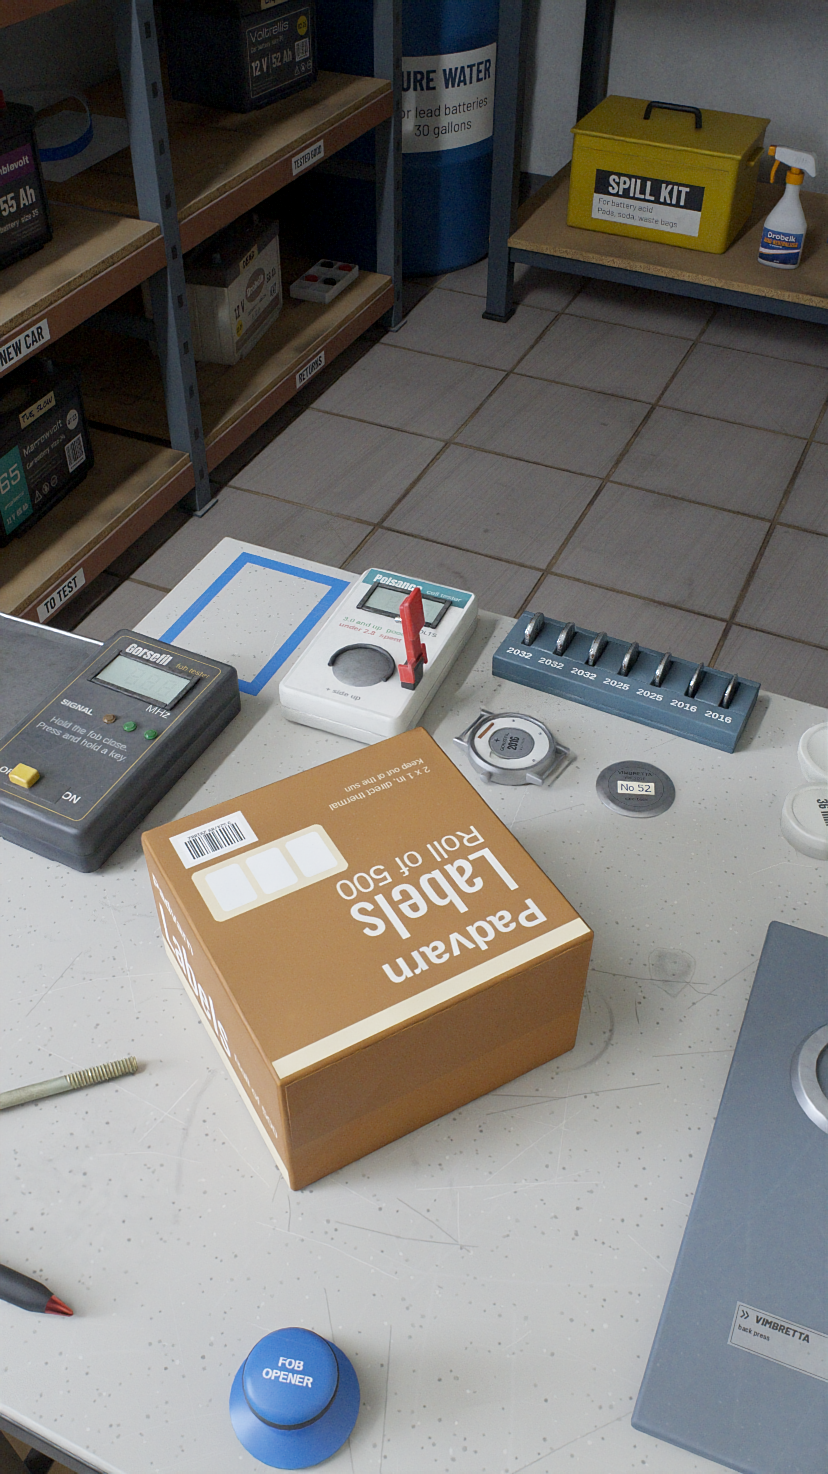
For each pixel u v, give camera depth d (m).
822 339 2.635
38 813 0.504
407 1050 0.394
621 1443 0.361
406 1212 0.413
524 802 0.549
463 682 0.607
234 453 2.275
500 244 2.564
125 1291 0.393
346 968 0.399
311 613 0.644
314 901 0.419
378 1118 0.413
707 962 0.488
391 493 2.182
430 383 2.472
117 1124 0.435
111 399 2.176
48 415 1.860
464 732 0.571
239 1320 0.386
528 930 0.411
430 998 0.391
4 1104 0.434
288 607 0.648
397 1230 0.408
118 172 1.937
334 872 0.428
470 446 2.301
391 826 0.443
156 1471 0.355
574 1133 0.434
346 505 2.154
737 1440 0.354
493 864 0.431
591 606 1.954
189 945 0.426
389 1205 0.415
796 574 2.022
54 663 0.698
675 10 2.683
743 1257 0.394
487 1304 0.391
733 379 2.499
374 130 2.598
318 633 0.600
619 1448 0.360
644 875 0.519
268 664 0.615
